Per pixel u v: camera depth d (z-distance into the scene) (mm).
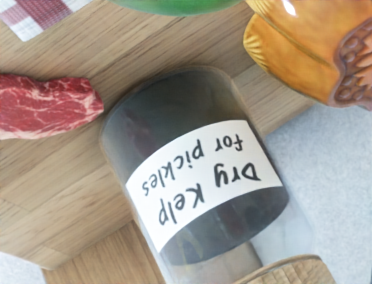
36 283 670
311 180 613
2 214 552
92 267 643
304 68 477
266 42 488
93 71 470
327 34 435
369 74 479
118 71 480
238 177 463
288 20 444
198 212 457
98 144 534
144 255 630
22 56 432
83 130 513
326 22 433
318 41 441
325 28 434
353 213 594
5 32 411
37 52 435
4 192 531
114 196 599
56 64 450
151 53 480
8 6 393
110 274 636
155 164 475
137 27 455
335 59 448
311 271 451
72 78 464
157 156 476
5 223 563
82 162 543
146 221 480
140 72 490
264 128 614
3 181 520
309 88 484
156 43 474
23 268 678
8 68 435
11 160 505
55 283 650
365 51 456
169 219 465
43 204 565
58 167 535
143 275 626
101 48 456
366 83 487
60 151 521
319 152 616
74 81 464
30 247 607
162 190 470
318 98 486
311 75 477
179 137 475
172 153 473
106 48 458
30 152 507
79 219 605
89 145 530
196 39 488
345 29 431
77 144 523
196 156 469
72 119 479
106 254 641
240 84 550
